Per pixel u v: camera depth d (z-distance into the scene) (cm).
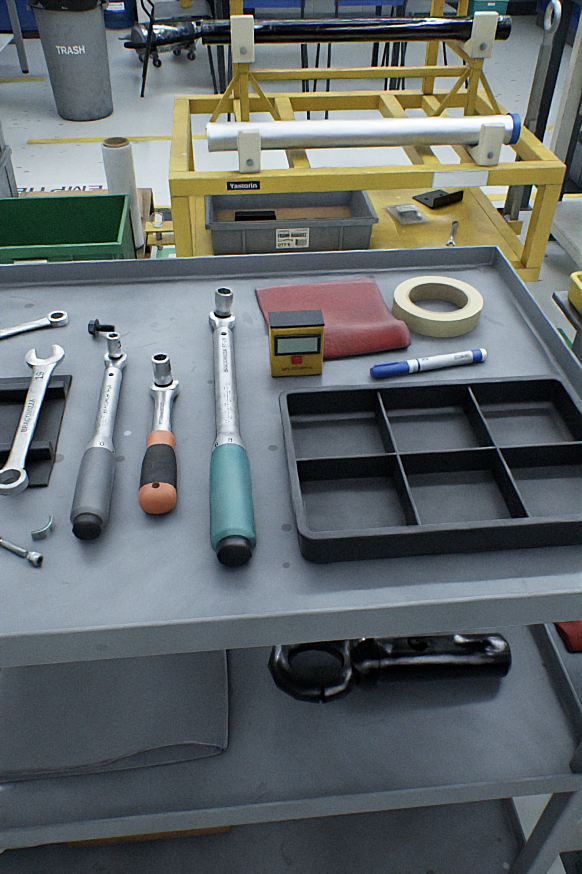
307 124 200.9
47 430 75.8
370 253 102.2
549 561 63.4
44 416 77.6
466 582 61.6
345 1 385.6
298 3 382.1
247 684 91.1
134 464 72.5
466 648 88.8
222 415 74.4
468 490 69.3
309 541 61.0
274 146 202.3
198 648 57.1
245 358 86.8
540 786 80.4
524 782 79.3
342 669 86.5
